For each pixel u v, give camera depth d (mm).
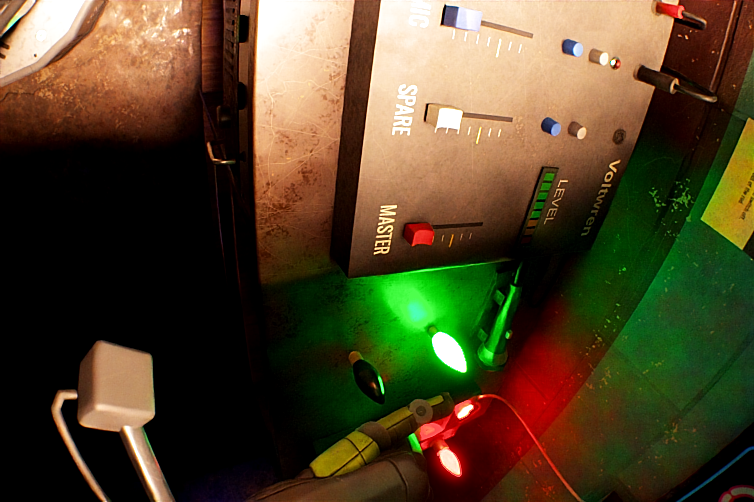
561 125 308
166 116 983
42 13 510
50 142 839
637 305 504
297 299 374
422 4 218
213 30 850
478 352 590
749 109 306
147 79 898
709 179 376
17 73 544
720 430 374
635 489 505
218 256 1241
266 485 1316
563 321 644
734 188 345
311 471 182
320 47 249
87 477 95
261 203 298
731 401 362
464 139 287
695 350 417
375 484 175
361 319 438
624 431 533
